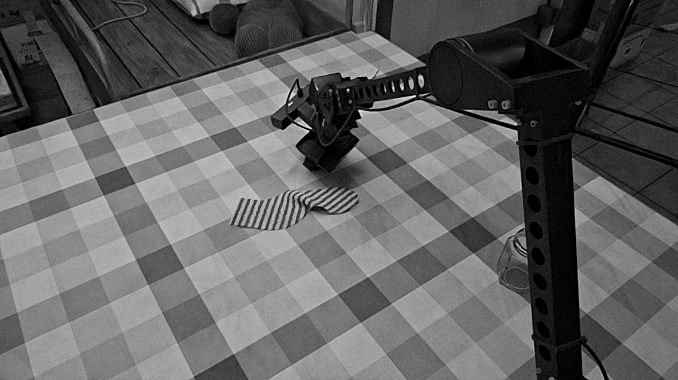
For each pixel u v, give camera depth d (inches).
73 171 41.36
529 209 18.35
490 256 35.70
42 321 31.19
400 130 46.37
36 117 94.09
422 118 47.83
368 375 29.06
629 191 82.50
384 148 44.39
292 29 69.40
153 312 31.82
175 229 36.96
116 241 36.01
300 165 42.49
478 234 37.20
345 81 33.93
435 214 38.61
